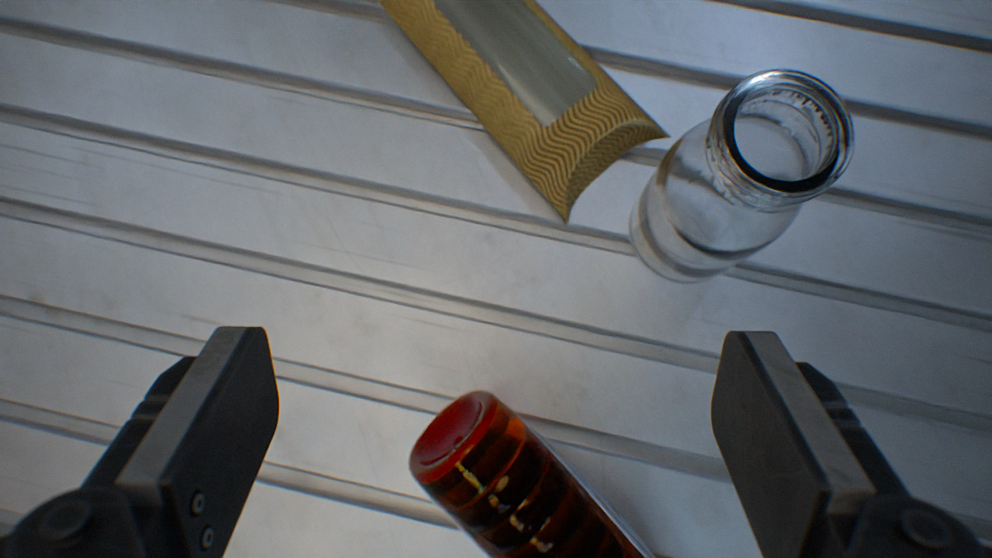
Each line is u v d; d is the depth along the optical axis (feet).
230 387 0.332
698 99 1.235
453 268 1.188
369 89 1.252
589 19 1.269
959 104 1.223
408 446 1.134
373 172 1.223
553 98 1.134
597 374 1.149
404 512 1.130
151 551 0.267
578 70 1.149
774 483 0.313
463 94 1.194
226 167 1.272
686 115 1.230
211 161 1.275
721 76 1.252
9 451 1.146
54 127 1.294
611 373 1.149
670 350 1.193
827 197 1.237
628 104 1.149
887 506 0.257
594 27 1.266
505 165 1.220
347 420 1.144
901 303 1.199
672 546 1.096
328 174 1.228
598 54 1.273
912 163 1.205
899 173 1.202
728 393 0.375
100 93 1.262
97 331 1.220
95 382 1.164
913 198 1.193
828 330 1.154
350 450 1.134
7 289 1.197
